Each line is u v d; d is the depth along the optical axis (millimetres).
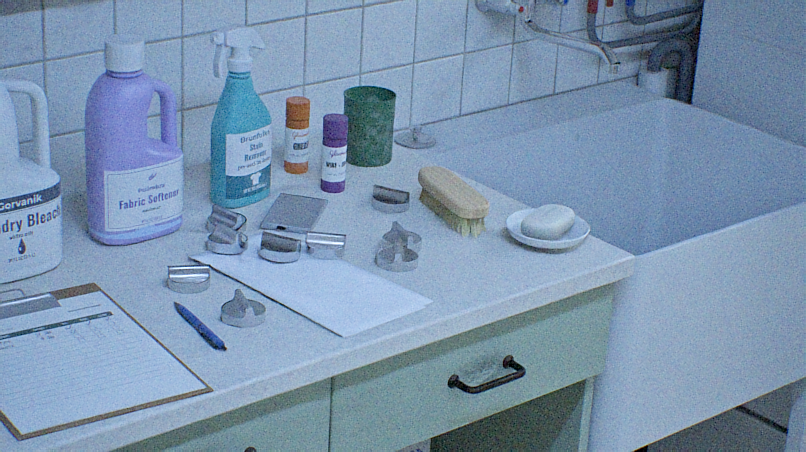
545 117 2846
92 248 2202
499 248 2273
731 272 2482
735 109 2989
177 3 2388
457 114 2830
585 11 2951
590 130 2877
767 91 2925
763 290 2560
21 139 2297
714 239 2419
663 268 2364
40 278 2109
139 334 1972
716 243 2426
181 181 2244
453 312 2082
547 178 2840
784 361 2685
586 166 2896
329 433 2039
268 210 2353
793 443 2857
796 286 2619
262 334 1999
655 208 3035
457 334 2096
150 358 1918
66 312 2015
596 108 2905
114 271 2140
